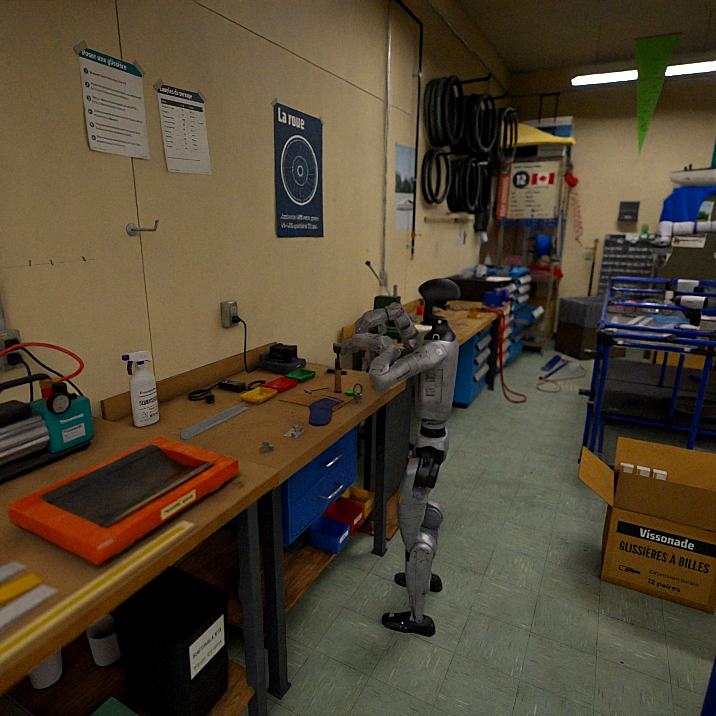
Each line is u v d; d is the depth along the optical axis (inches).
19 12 49.21
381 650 69.57
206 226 75.32
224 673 52.10
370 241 126.22
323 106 99.19
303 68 91.68
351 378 82.62
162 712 49.14
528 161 224.18
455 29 157.69
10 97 49.49
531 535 95.61
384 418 82.26
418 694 63.14
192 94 69.62
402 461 108.02
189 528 38.33
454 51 163.26
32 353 54.72
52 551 35.87
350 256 117.72
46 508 37.42
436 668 66.85
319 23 94.27
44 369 56.15
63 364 58.06
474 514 102.31
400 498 66.90
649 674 66.29
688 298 103.49
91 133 57.19
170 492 39.80
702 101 208.13
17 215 51.50
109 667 55.85
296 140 92.65
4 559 34.98
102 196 59.63
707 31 166.43
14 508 37.39
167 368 72.18
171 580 55.11
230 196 79.07
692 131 211.98
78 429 50.66
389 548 91.35
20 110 50.45
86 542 33.54
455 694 63.19
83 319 59.55
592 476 84.81
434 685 64.39
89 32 55.64
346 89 106.13
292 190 93.56
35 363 55.16
